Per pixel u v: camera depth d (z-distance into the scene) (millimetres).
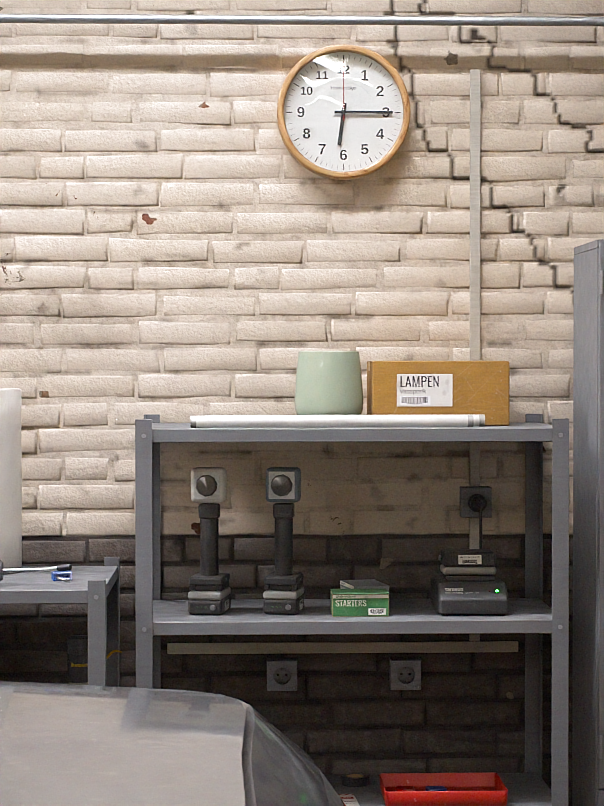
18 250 4305
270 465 4335
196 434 3941
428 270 4337
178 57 4307
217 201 4318
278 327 4329
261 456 4336
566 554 3969
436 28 4324
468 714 4364
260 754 2053
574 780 4339
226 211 4321
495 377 4117
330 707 4358
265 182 4321
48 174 4303
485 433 3961
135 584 4332
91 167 4306
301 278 4328
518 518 4358
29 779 1840
